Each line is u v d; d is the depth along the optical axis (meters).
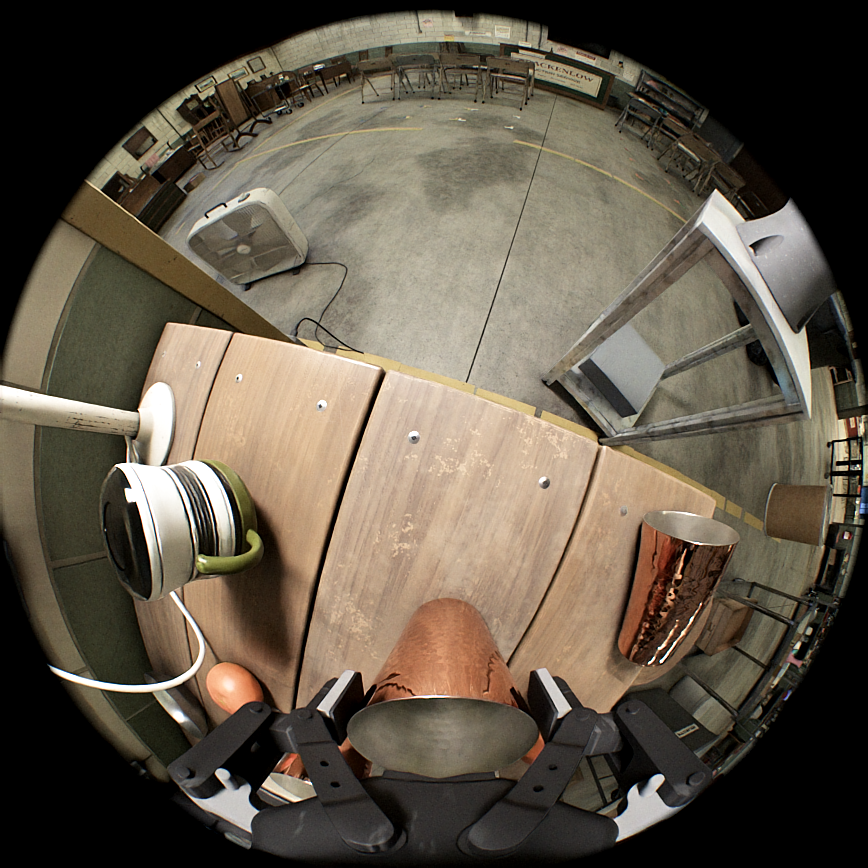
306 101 1.501
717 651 0.543
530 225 1.061
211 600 0.182
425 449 0.175
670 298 0.991
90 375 0.116
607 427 0.861
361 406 0.179
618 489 0.165
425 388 0.177
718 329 0.955
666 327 0.988
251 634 0.178
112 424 0.130
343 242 1.119
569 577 0.164
